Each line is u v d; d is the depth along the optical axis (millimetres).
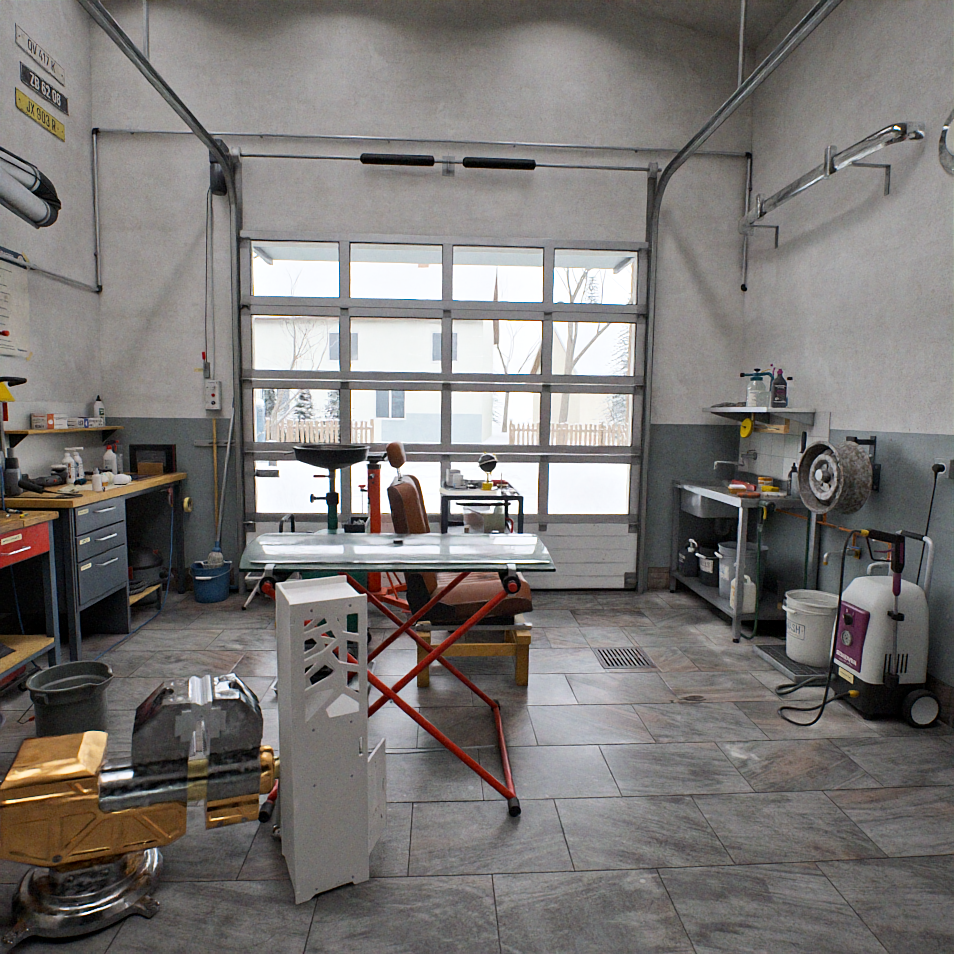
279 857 1834
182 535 4413
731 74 4383
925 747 2486
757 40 4281
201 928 1571
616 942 1550
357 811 1716
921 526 2843
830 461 3112
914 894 1708
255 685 2989
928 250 2807
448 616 2977
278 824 1894
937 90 2747
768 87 4205
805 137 3773
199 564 4387
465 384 4442
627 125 4378
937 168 2752
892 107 3031
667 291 4513
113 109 4167
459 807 2085
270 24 4172
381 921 1607
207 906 1643
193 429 4415
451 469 4342
